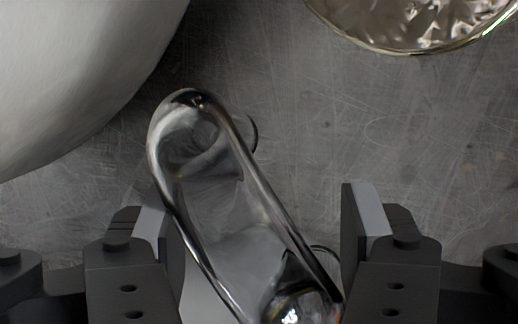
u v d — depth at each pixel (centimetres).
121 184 55.1
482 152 44.9
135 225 17.5
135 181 54.6
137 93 53.1
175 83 51.8
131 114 53.6
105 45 40.9
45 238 58.8
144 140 53.6
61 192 57.3
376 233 17.0
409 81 45.8
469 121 44.9
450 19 32.8
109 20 39.8
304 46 47.9
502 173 44.7
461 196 45.9
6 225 60.1
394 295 12.8
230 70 50.1
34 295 15.4
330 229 49.6
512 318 15.2
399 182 47.2
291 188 50.1
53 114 41.6
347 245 19.0
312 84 48.1
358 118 47.4
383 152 47.2
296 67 48.3
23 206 59.0
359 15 34.3
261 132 50.1
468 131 45.0
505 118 44.0
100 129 49.7
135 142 54.0
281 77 48.9
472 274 16.1
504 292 14.9
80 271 16.4
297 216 50.3
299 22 47.7
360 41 35.4
